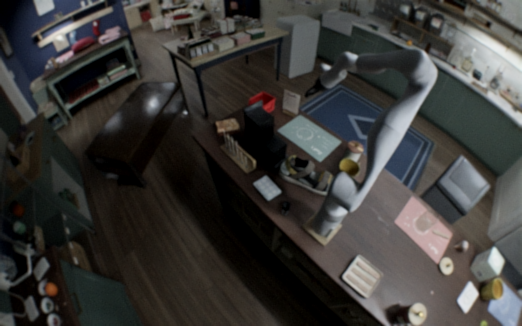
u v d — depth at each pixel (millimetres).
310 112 2730
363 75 3173
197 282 1495
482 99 1833
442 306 595
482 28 1689
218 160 1081
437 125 2610
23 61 2003
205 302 1400
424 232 816
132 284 1430
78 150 2333
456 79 2021
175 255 1622
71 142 2429
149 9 5597
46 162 1244
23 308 505
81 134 2525
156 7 5541
